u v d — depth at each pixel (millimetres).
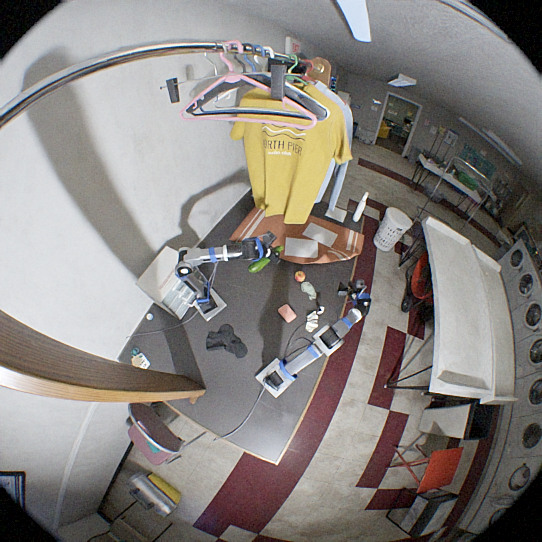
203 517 724
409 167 4440
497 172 2671
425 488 426
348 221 1438
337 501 845
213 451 1209
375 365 1645
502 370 675
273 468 1130
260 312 1032
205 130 870
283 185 878
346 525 608
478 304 1076
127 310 880
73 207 435
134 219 742
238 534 610
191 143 838
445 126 3108
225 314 1023
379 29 358
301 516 770
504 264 1961
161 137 655
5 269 214
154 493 689
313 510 807
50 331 431
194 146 868
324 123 538
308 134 595
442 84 815
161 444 648
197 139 858
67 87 164
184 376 797
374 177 3685
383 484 872
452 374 804
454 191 4091
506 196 2859
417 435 1131
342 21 411
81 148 358
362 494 849
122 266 769
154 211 839
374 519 579
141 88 413
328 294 1091
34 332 149
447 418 884
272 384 741
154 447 833
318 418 1400
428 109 3067
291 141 667
